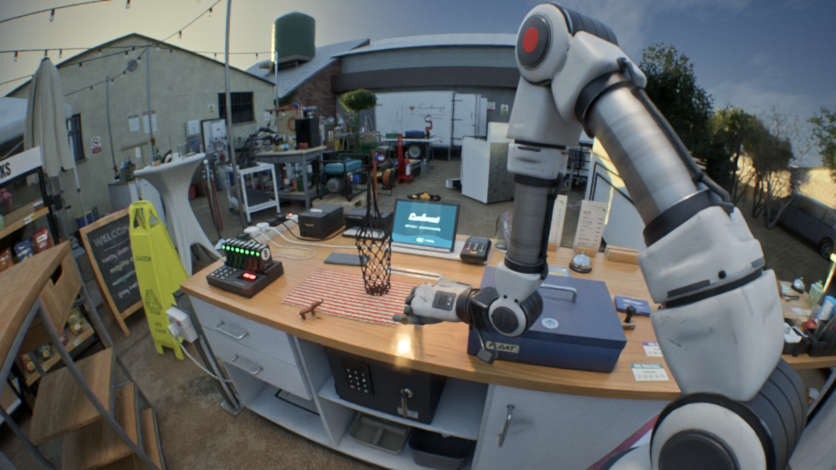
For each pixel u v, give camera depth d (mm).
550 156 344
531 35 275
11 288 285
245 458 966
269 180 5005
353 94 5316
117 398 791
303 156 3767
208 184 2667
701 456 125
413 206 1128
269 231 1196
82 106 2355
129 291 1527
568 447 654
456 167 7460
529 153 353
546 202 385
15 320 218
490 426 682
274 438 1093
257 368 889
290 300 800
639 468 196
